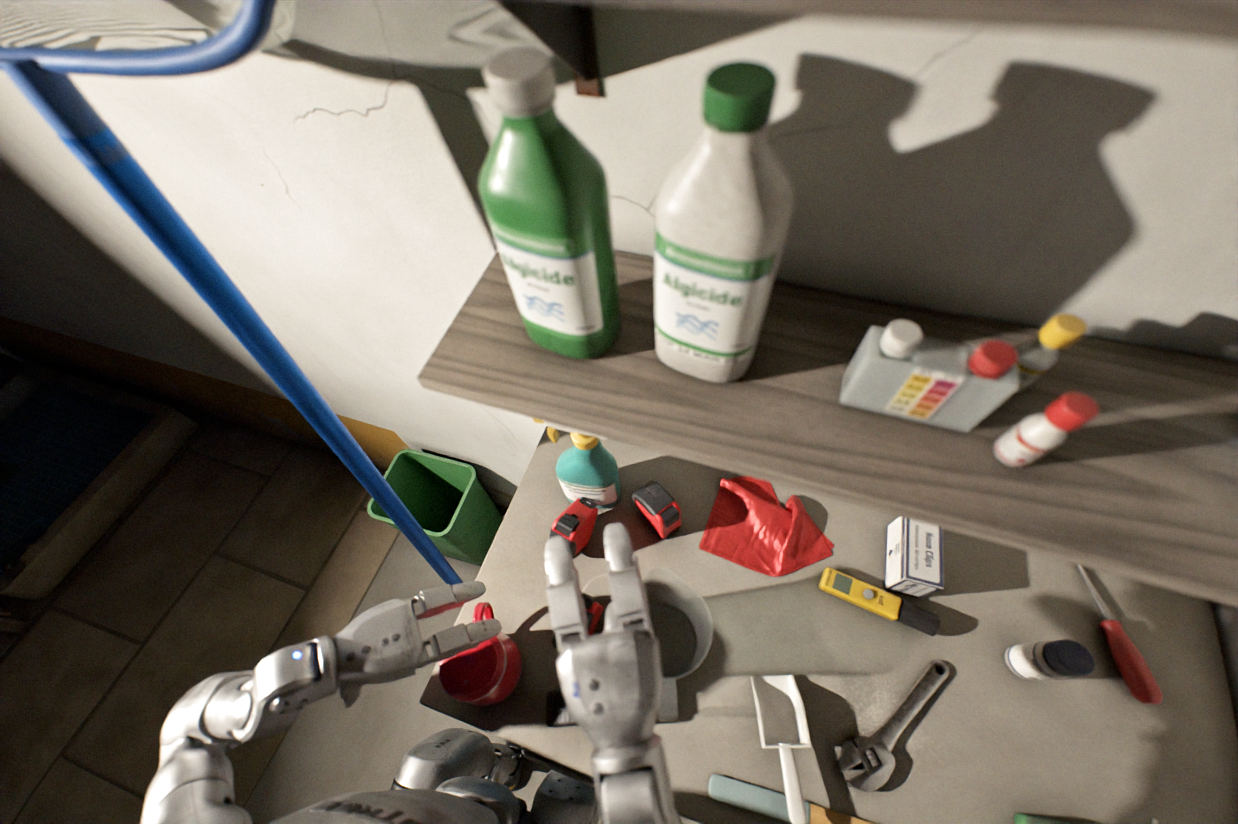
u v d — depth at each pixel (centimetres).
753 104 26.6
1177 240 37.6
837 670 69.5
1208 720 64.5
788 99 37.6
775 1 15.3
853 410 43.7
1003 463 40.4
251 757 143.2
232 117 58.2
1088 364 44.5
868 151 38.9
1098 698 66.3
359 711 147.0
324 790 138.0
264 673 50.0
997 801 61.7
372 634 55.1
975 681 68.0
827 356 46.7
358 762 140.7
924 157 38.0
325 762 141.2
